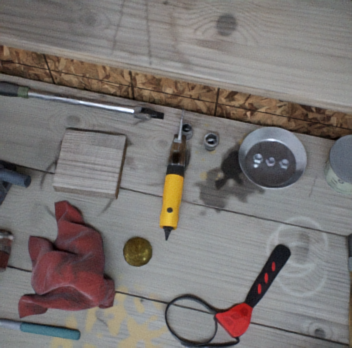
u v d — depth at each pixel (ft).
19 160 4.244
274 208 4.102
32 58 4.356
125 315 3.813
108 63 2.682
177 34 2.695
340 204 4.114
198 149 4.280
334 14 2.740
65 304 3.719
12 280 3.901
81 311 3.822
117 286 3.887
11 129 4.342
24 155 4.259
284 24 2.717
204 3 2.764
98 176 4.053
